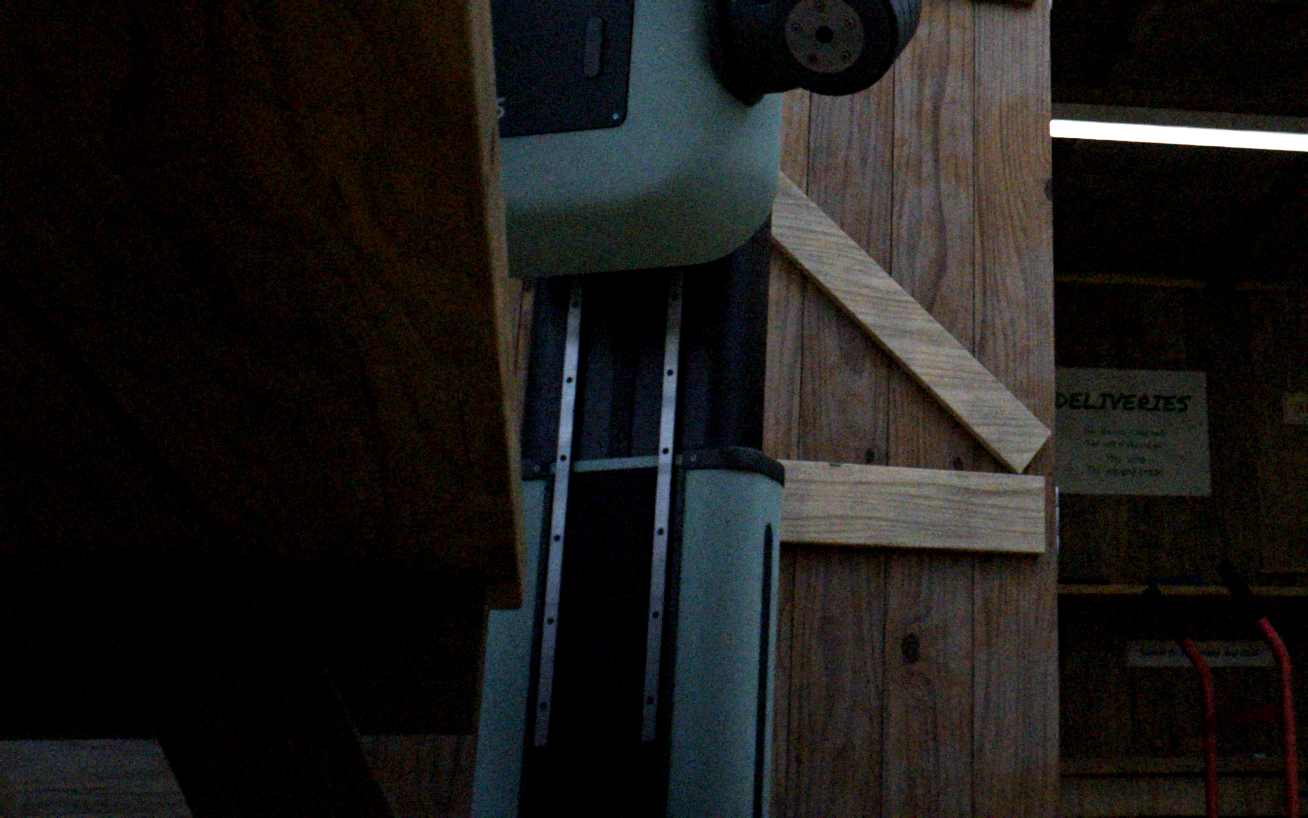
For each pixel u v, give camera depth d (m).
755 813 1.562
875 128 2.942
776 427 2.729
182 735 1.136
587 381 1.667
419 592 1.224
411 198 0.598
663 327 1.672
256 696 1.151
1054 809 2.707
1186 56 5.203
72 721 1.160
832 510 2.701
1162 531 6.036
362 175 0.579
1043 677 2.763
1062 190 5.680
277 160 0.566
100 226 0.615
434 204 0.604
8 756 2.513
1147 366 6.211
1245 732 5.877
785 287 2.802
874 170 2.918
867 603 2.698
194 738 1.137
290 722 1.150
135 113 0.532
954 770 2.670
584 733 1.559
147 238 0.626
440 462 0.936
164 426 0.856
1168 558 6.011
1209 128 4.867
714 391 1.645
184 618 1.158
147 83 0.513
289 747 1.146
